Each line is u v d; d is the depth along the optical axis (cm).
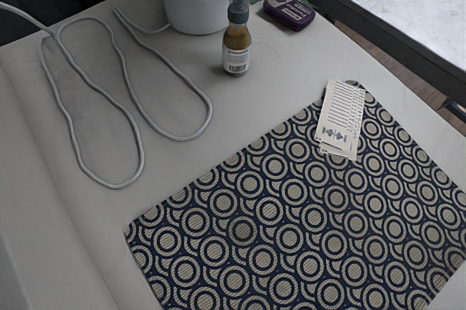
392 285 23.8
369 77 35.6
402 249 25.4
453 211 27.3
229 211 26.6
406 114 33.2
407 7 40.0
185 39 37.0
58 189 26.9
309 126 31.1
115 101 31.5
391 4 40.1
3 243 15.5
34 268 16.2
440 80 37.9
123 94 32.5
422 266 24.7
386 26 38.5
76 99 32.0
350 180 28.5
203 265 24.3
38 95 32.1
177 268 24.0
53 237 20.4
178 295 23.0
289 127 30.9
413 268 24.6
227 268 24.3
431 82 39.3
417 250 25.3
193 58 35.4
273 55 36.2
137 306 22.6
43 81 33.1
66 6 106.6
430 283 24.0
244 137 30.6
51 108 31.3
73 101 31.9
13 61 34.5
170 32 37.6
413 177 28.9
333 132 30.5
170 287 23.2
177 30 37.8
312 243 25.5
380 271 24.4
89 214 26.0
